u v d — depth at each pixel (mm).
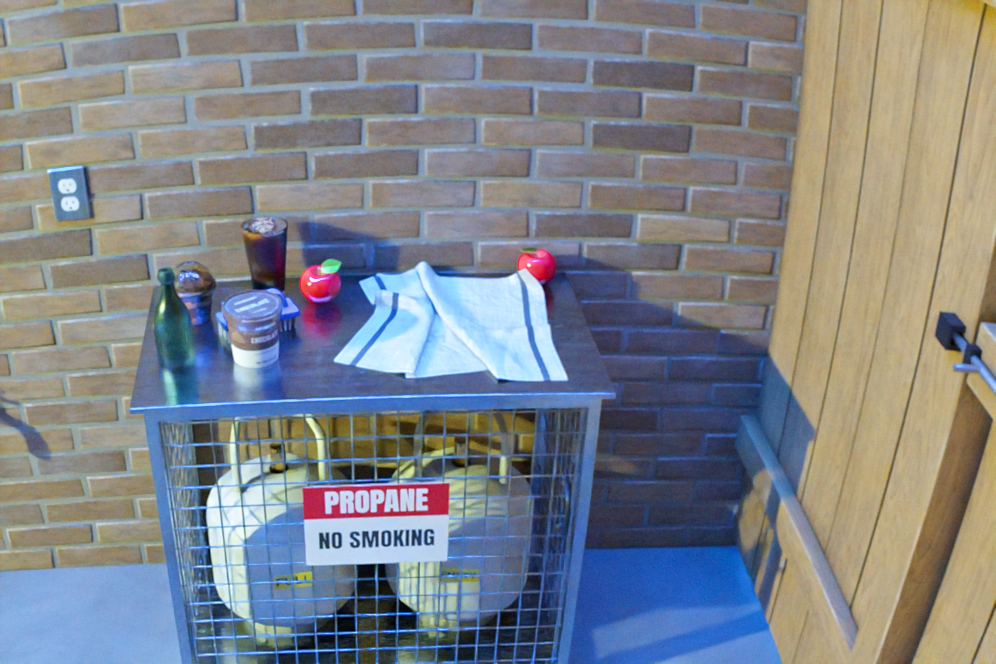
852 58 1685
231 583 2319
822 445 2129
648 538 2763
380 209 2220
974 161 1361
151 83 2041
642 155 2097
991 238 1259
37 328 2419
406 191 2187
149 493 2719
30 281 2342
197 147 2135
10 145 2131
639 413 2521
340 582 2473
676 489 2660
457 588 2410
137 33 1971
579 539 2206
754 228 2182
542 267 2195
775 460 2378
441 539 2214
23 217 2241
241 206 2221
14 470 2679
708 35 1900
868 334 1851
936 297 1566
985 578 1505
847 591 2053
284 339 2147
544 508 2561
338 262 2181
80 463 2663
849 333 1934
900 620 1731
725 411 2503
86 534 2803
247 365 2081
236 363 2097
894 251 1687
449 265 2298
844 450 2022
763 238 2195
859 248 1830
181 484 2460
